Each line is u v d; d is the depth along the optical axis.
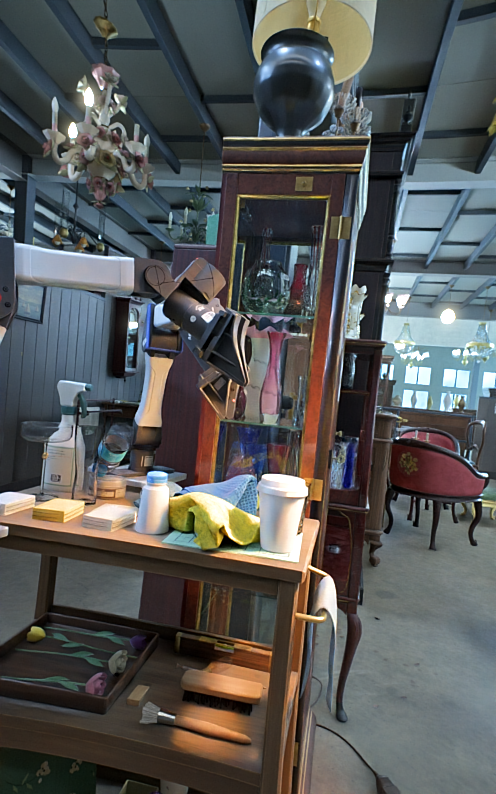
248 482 1.102
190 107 4.431
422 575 3.259
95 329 5.168
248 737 0.906
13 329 3.988
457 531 4.504
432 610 2.732
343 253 1.195
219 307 1.011
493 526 4.854
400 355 16.543
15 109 4.799
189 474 1.975
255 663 1.127
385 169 2.680
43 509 0.961
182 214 7.178
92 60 3.803
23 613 2.272
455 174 4.947
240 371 0.874
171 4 3.383
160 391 1.344
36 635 1.141
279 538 0.878
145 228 7.621
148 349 1.291
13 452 4.138
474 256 7.505
